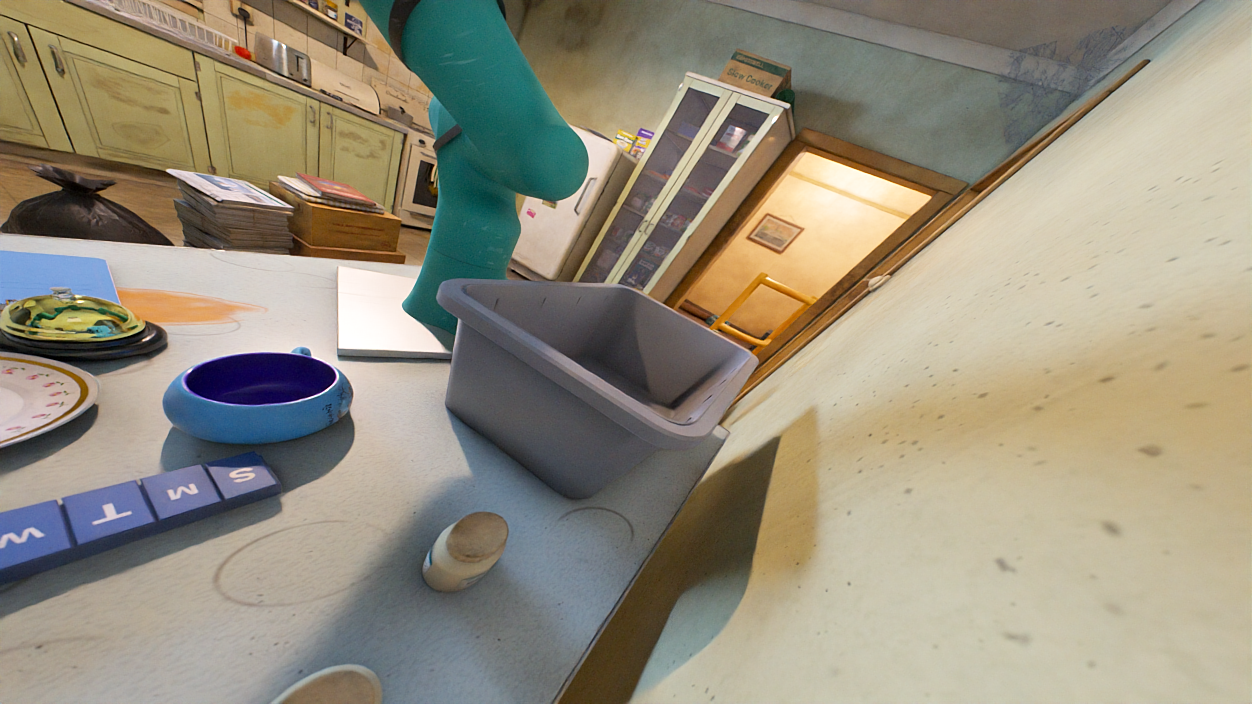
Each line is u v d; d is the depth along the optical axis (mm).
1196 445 116
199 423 240
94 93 1478
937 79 1834
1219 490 102
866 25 1865
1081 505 127
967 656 115
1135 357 164
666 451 506
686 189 2210
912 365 369
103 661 164
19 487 202
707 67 2300
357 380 381
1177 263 195
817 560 215
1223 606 84
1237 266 163
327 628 204
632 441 271
